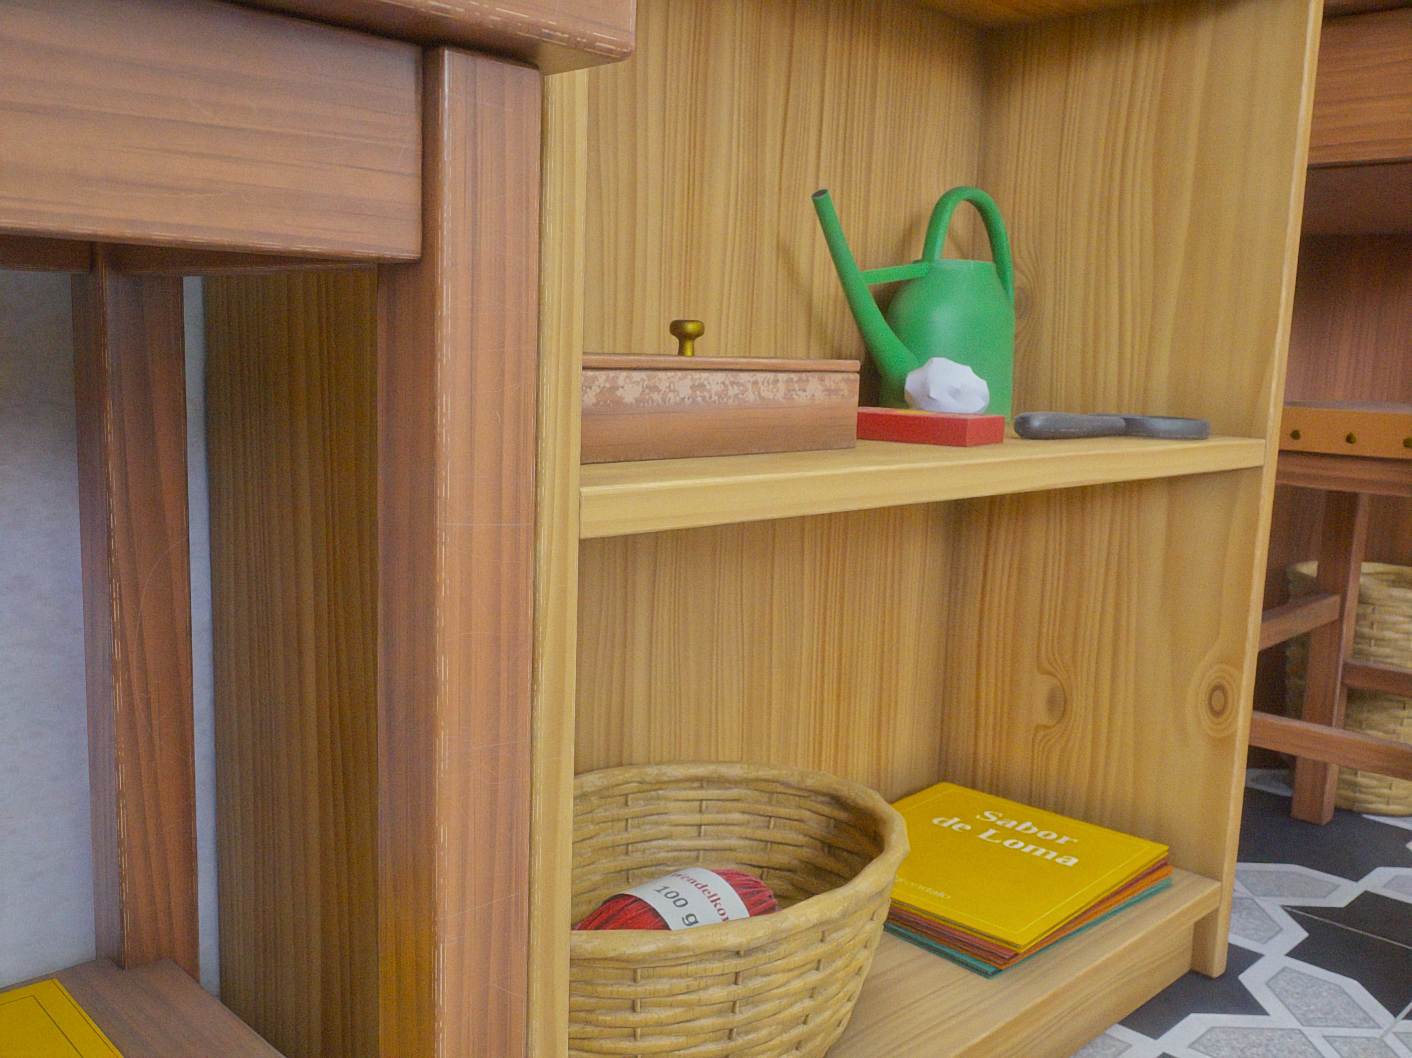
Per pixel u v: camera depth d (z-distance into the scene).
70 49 0.295
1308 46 0.899
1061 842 0.994
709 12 0.852
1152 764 1.023
